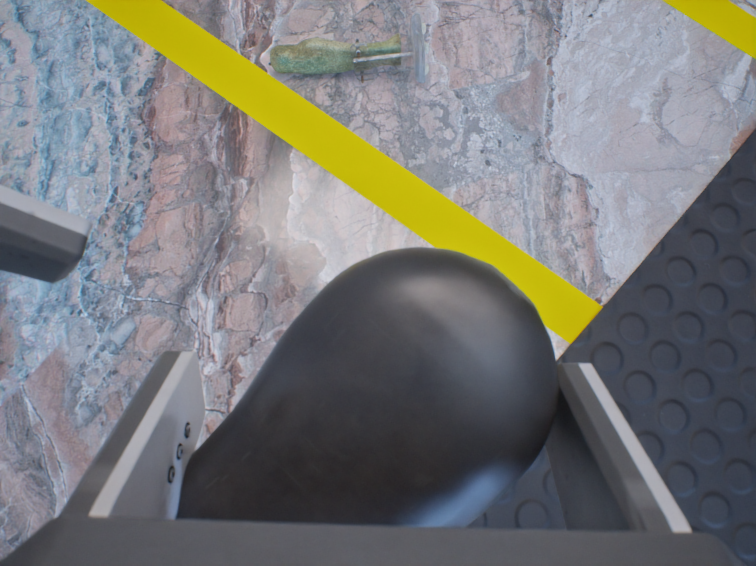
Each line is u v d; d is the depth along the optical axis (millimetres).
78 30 432
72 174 405
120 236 396
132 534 79
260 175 409
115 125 415
